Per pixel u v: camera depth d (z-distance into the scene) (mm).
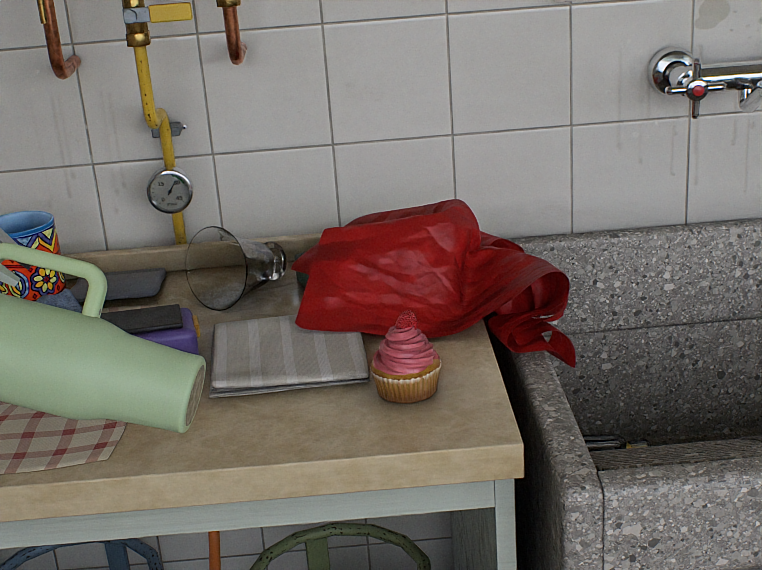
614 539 952
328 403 1060
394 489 1005
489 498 1013
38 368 788
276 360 1133
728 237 1465
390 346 1041
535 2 1374
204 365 831
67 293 1205
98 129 1408
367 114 1417
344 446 987
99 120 1404
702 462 960
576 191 1469
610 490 937
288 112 1411
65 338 793
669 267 1477
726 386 1543
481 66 1401
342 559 1669
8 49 1366
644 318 1503
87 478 967
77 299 1301
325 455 975
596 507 939
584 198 1473
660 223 1491
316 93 1404
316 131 1422
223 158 1430
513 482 1008
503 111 1424
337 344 1155
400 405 1047
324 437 1003
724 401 1552
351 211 1465
